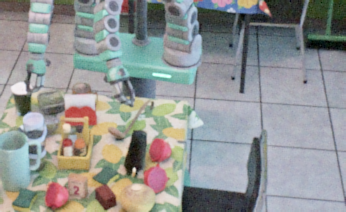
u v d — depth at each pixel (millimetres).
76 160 2916
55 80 4786
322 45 5096
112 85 2896
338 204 3782
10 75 4845
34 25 2969
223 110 4480
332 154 4115
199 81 4748
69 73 4853
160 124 3180
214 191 3238
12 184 2813
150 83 3535
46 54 5057
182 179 3001
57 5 5497
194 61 3353
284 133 4281
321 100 4550
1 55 5056
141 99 3339
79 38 3451
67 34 5281
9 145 2857
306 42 5133
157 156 2938
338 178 3948
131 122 3164
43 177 2905
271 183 3923
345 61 4919
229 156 4116
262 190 2729
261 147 3080
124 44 3530
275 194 3852
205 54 5023
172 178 2887
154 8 5400
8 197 2812
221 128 4331
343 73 4798
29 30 2972
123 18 5465
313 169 4012
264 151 2886
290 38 5182
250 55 5002
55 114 3254
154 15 5420
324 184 3910
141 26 3486
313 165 4040
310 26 5281
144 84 3519
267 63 4914
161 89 4679
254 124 4358
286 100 4556
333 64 4891
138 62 3394
